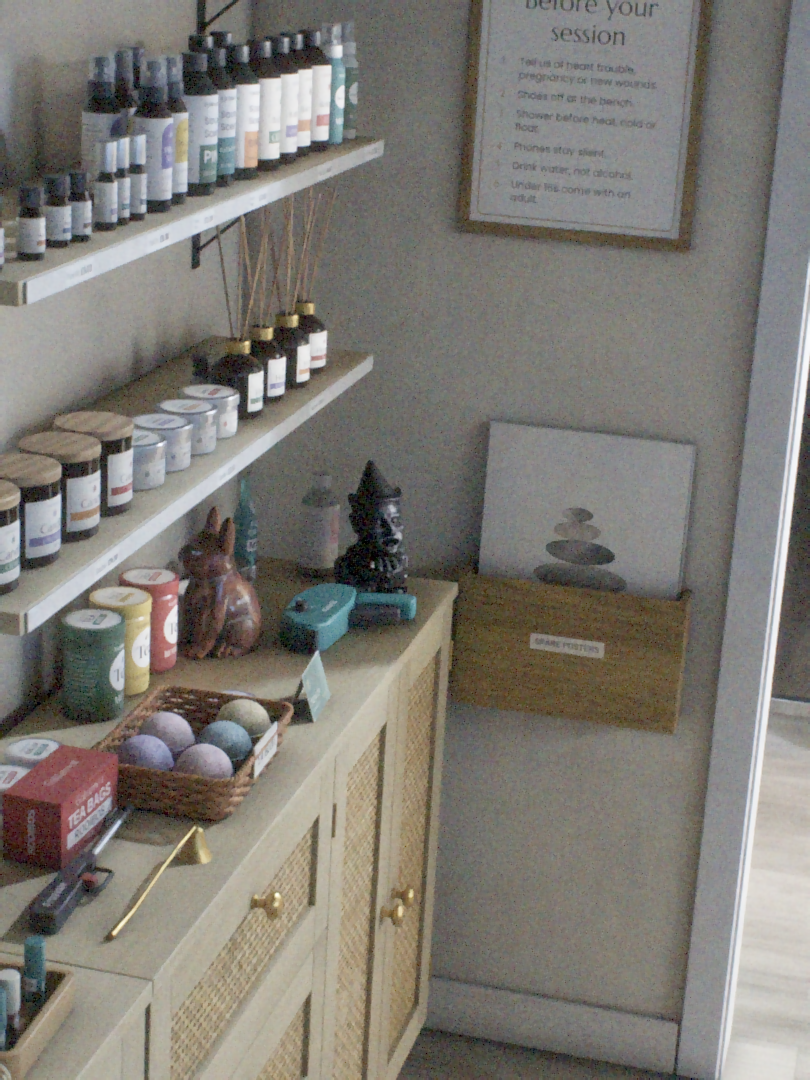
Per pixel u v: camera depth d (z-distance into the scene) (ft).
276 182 7.825
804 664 16.438
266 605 9.403
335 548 9.802
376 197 9.789
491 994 10.805
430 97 9.586
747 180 9.318
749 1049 10.941
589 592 9.846
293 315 8.790
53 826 6.807
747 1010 11.320
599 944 10.609
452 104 9.568
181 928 6.525
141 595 8.302
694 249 9.468
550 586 9.889
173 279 9.152
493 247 9.711
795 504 20.717
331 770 8.028
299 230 9.935
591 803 10.395
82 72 7.912
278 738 7.710
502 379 9.883
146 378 8.863
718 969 10.423
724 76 9.214
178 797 7.231
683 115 9.289
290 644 8.874
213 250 9.611
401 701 9.062
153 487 7.316
